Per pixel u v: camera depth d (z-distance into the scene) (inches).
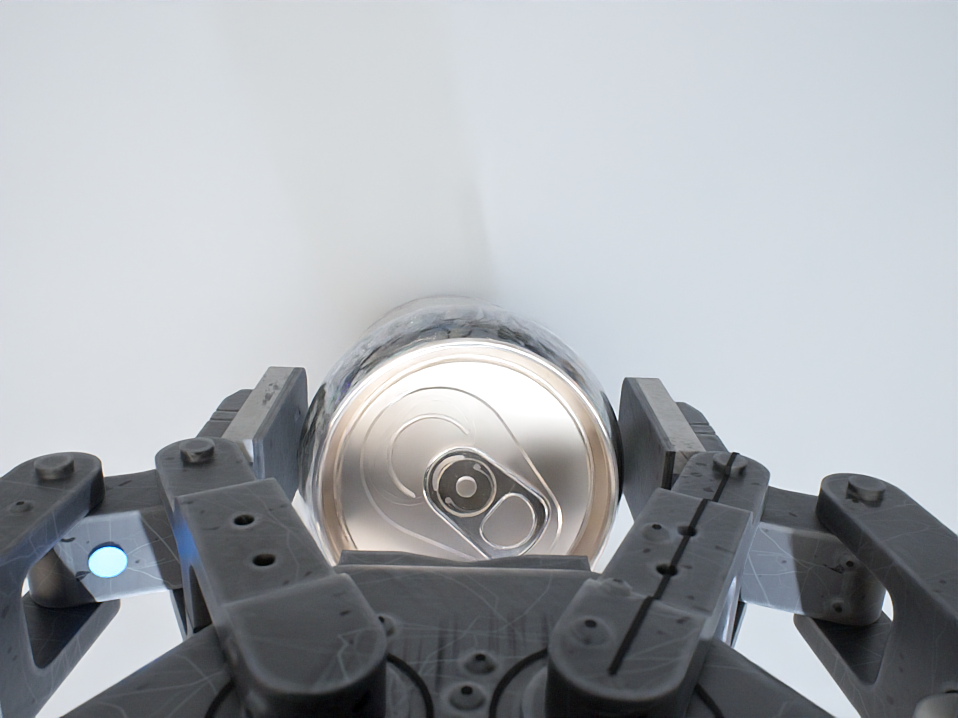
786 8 9.99
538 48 9.83
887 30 10.10
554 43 9.84
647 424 5.57
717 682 3.12
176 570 4.65
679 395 10.37
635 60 9.92
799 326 10.39
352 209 9.87
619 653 2.75
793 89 10.09
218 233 9.79
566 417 5.68
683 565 3.45
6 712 3.76
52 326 9.76
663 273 10.20
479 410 5.65
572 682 2.63
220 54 9.59
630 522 10.49
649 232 10.14
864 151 10.23
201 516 3.68
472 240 10.00
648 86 9.97
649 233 10.14
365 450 5.62
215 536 3.52
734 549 3.58
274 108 9.69
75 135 9.57
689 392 10.37
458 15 9.73
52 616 4.45
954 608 3.56
